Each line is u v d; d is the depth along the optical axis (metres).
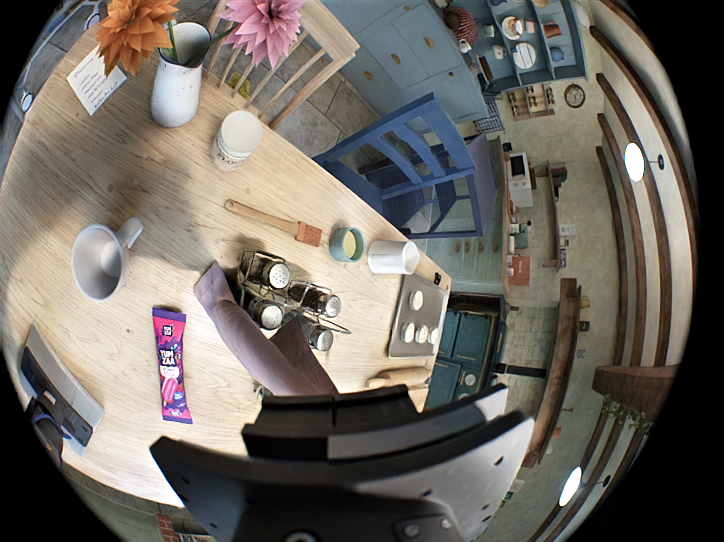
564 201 1.670
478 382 1.551
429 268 0.822
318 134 1.442
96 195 0.191
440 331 0.875
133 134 0.230
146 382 0.225
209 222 0.331
